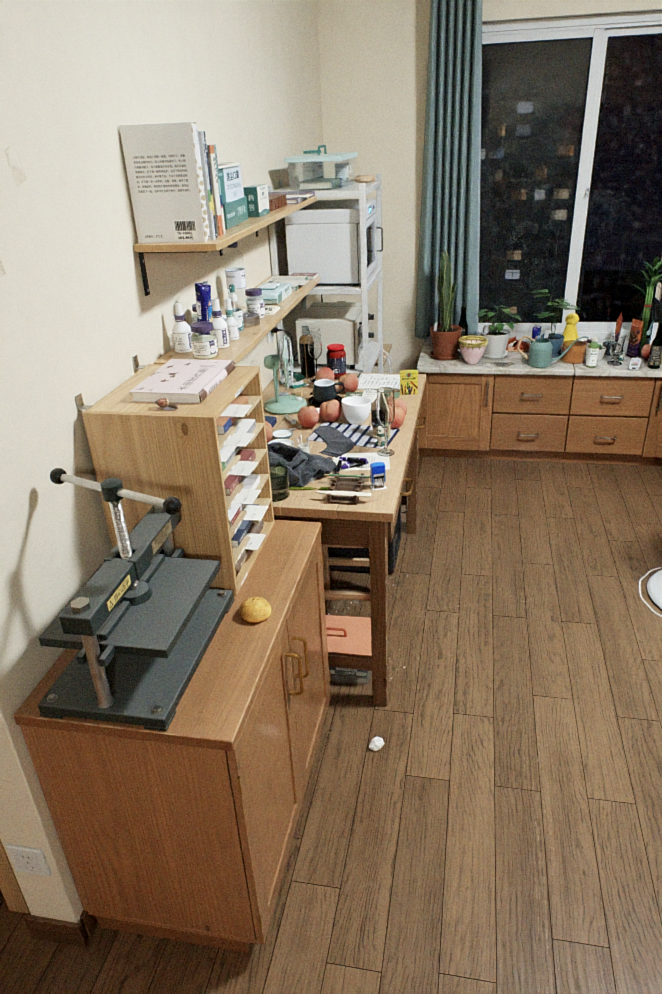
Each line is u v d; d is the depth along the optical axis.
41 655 1.454
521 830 1.900
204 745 1.300
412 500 3.186
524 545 3.150
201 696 1.387
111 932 1.703
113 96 1.618
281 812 1.716
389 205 3.818
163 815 1.437
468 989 1.560
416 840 1.887
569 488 3.607
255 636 1.543
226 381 1.665
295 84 3.139
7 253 1.283
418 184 3.742
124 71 1.661
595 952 1.618
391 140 3.668
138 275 1.783
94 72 1.535
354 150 3.722
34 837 1.513
